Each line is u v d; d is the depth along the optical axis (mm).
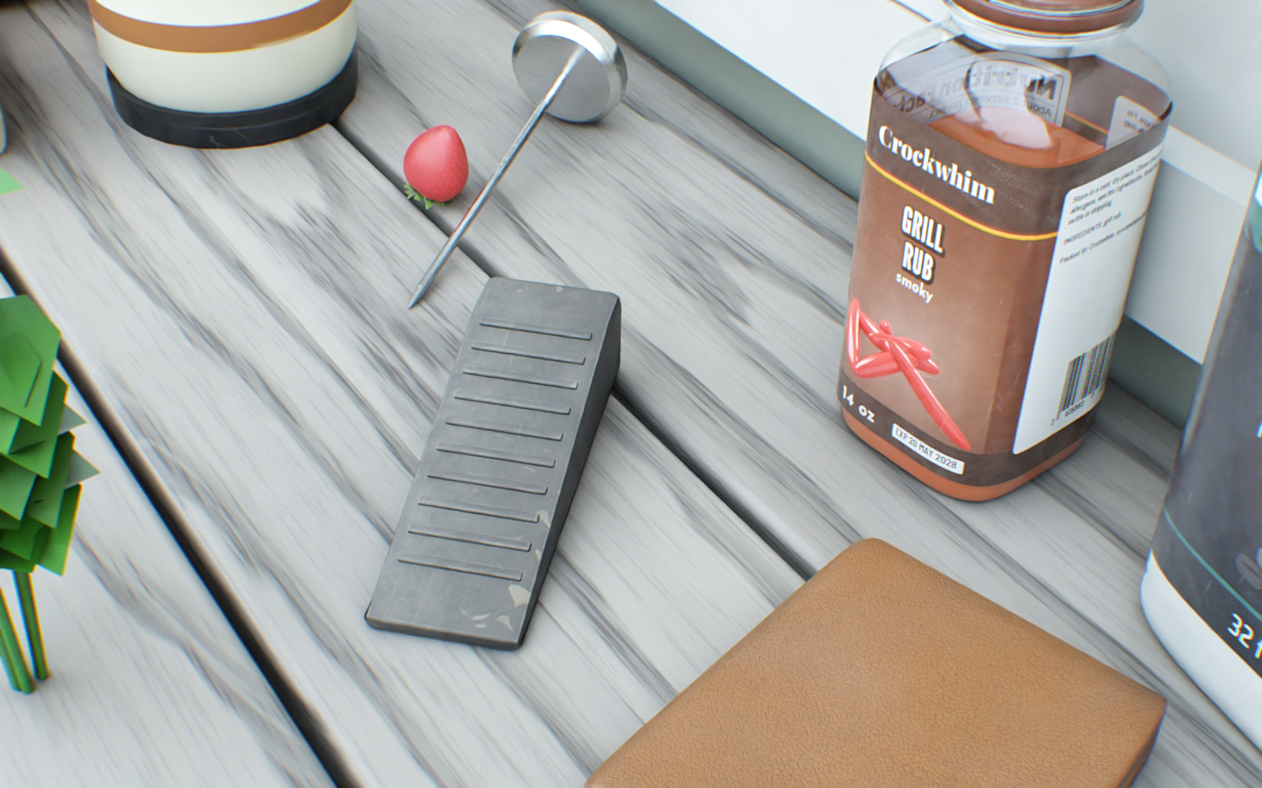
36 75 663
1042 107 474
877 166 442
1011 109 479
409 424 499
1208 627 410
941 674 400
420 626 429
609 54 612
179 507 471
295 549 456
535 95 636
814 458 491
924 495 479
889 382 472
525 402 472
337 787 418
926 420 466
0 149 613
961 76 470
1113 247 441
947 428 461
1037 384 452
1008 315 432
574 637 433
